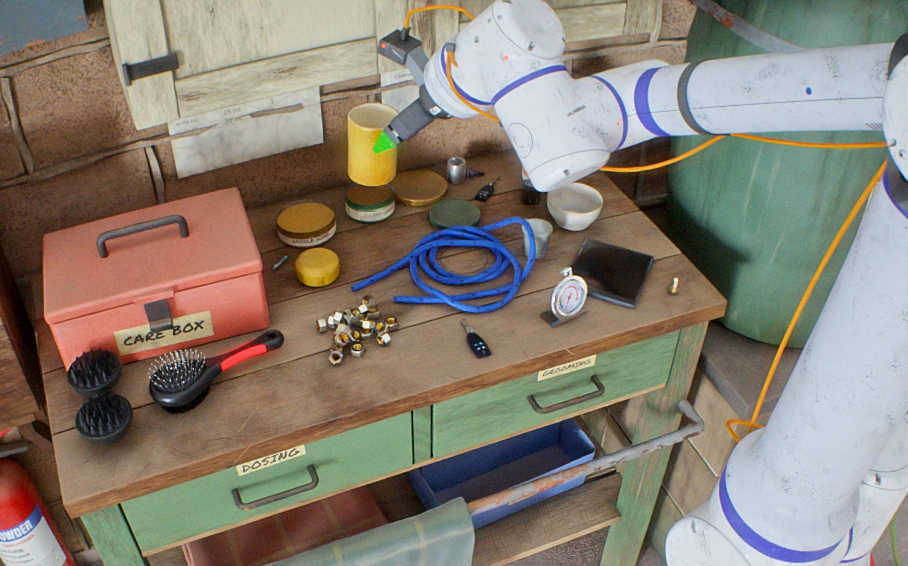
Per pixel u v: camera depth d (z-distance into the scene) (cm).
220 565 184.1
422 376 135.0
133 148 144.4
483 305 145.5
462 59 102.5
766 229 150.9
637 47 168.3
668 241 156.8
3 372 136.0
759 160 142.7
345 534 190.4
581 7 127.4
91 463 124.7
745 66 86.6
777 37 127.2
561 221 156.4
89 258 133.1
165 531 135.8
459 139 170.9
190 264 131.3
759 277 159.6
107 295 127.2
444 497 199.5
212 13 107.8
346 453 139.4
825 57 77.6
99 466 124.4
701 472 187.9
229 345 139.9
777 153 139.5
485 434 149.9
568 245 155.6
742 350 172.5
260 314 139.1
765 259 155.5
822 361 75.6
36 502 177.6
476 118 168.6
